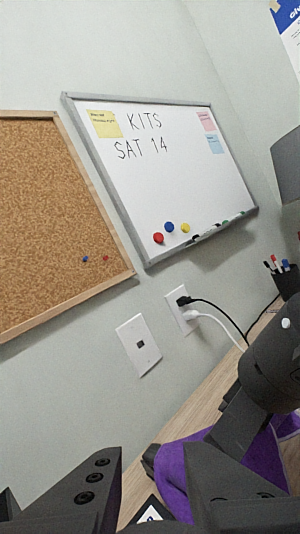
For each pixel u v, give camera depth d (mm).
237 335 699
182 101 796
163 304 576
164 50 840
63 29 605
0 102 470
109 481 108
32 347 402
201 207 728
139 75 730
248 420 188
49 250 444
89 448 414
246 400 198
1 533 72
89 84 610
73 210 490
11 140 453
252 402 198
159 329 552
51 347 418
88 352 451
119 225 559
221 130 896
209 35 996
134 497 362
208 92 945
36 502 96
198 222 703
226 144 901
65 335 435
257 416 191
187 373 567
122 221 560
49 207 463
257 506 77
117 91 660
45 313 409
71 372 426
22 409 374
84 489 103
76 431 409
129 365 491
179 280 623
